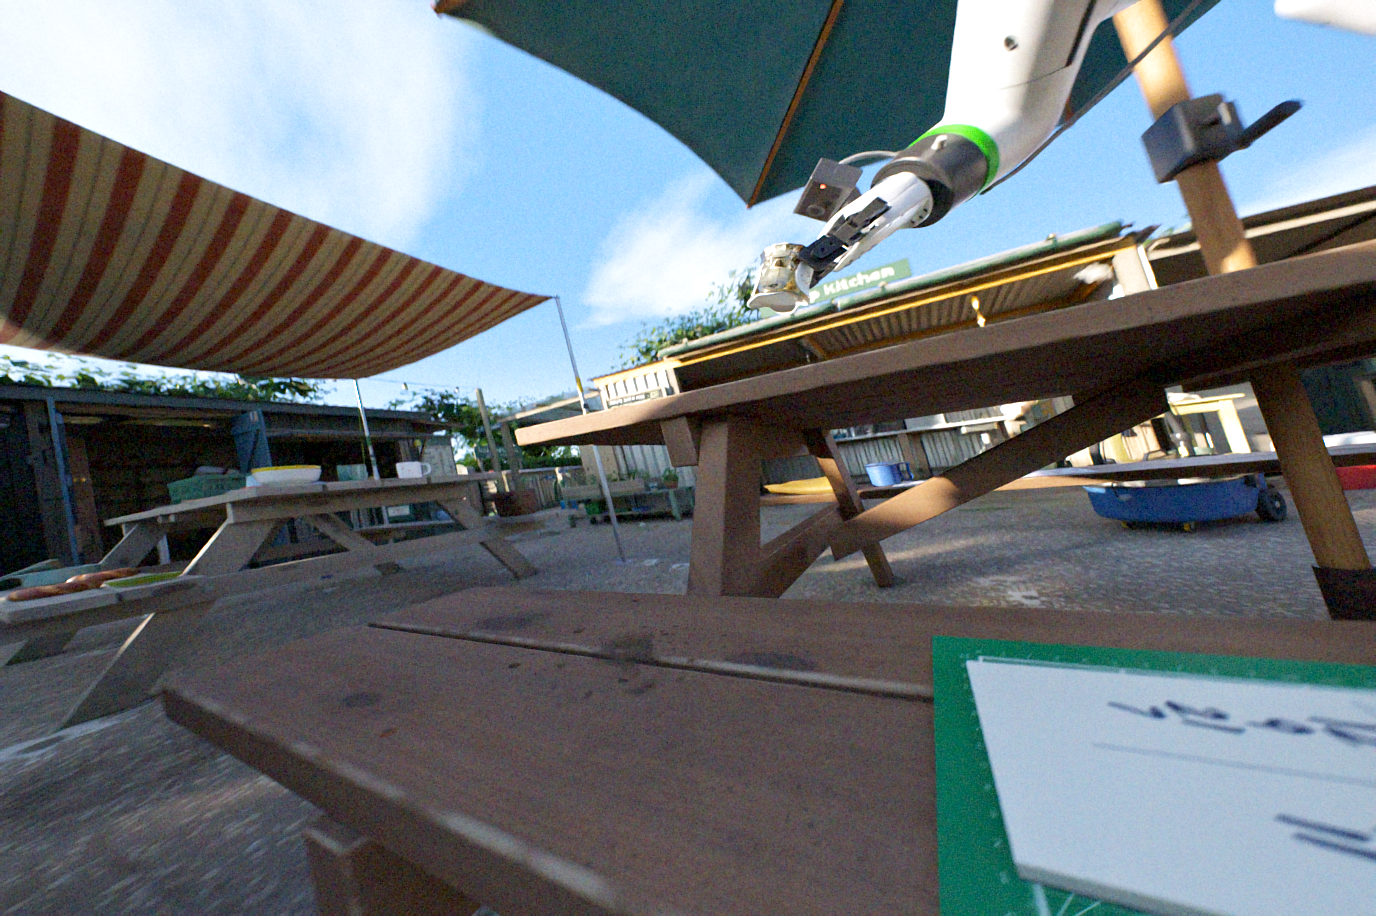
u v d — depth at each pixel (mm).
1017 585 1134
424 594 1887
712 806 135
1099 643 208
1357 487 1809
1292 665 169
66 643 1613
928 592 1160
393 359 2375
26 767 787
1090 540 1497
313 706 239
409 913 177
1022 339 342
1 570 2529
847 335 3830
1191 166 529
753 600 336
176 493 2075
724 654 244
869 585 1281
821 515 972
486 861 132
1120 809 110
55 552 2684
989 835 111
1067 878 95
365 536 2554
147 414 3169
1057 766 126
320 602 1977
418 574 2447
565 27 879
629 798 142
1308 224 2188
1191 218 542
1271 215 2214
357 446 5256
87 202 1106
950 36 1054
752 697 196
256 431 3362
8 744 890
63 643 1608
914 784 134
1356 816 101
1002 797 118
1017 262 2639
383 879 173
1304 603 846
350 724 214
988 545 1593
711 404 475
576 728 187
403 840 155
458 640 323
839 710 178
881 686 195
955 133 409
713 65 1027
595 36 907
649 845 123
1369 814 101
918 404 702
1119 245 2501
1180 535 1429
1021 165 456
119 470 4538
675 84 1042
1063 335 331
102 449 4481
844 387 436
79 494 3413
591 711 200
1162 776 118
